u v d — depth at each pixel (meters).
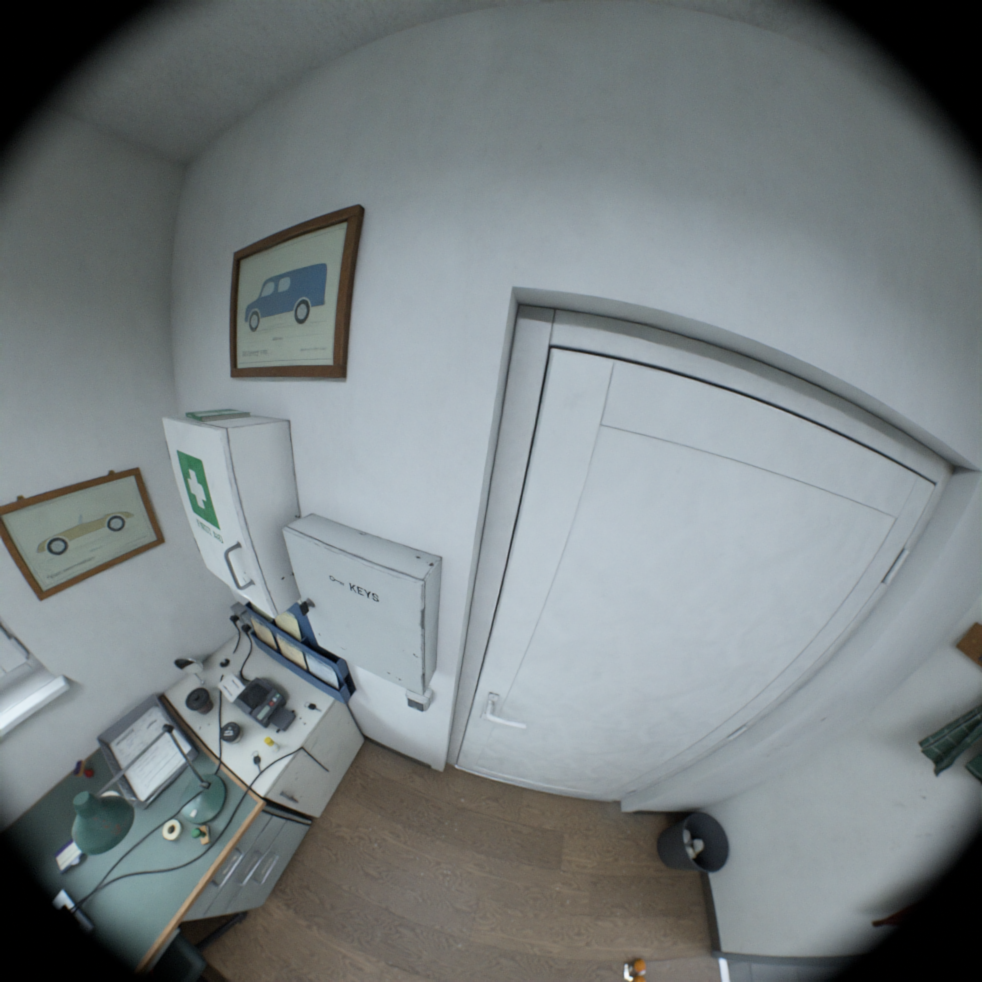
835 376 0.197
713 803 0.674
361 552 0.418
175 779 0.324
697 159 0.157
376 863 0.565
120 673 0.393
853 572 0.300
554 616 0.514
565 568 0.468
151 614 0.535
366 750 1.057
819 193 0.115
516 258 0.268
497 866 0.623
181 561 0.657
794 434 0.280
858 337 0.166
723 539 0.371
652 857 0.599
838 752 0.339
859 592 0.301
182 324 0.454
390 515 0.453
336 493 0.472
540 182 0.222
